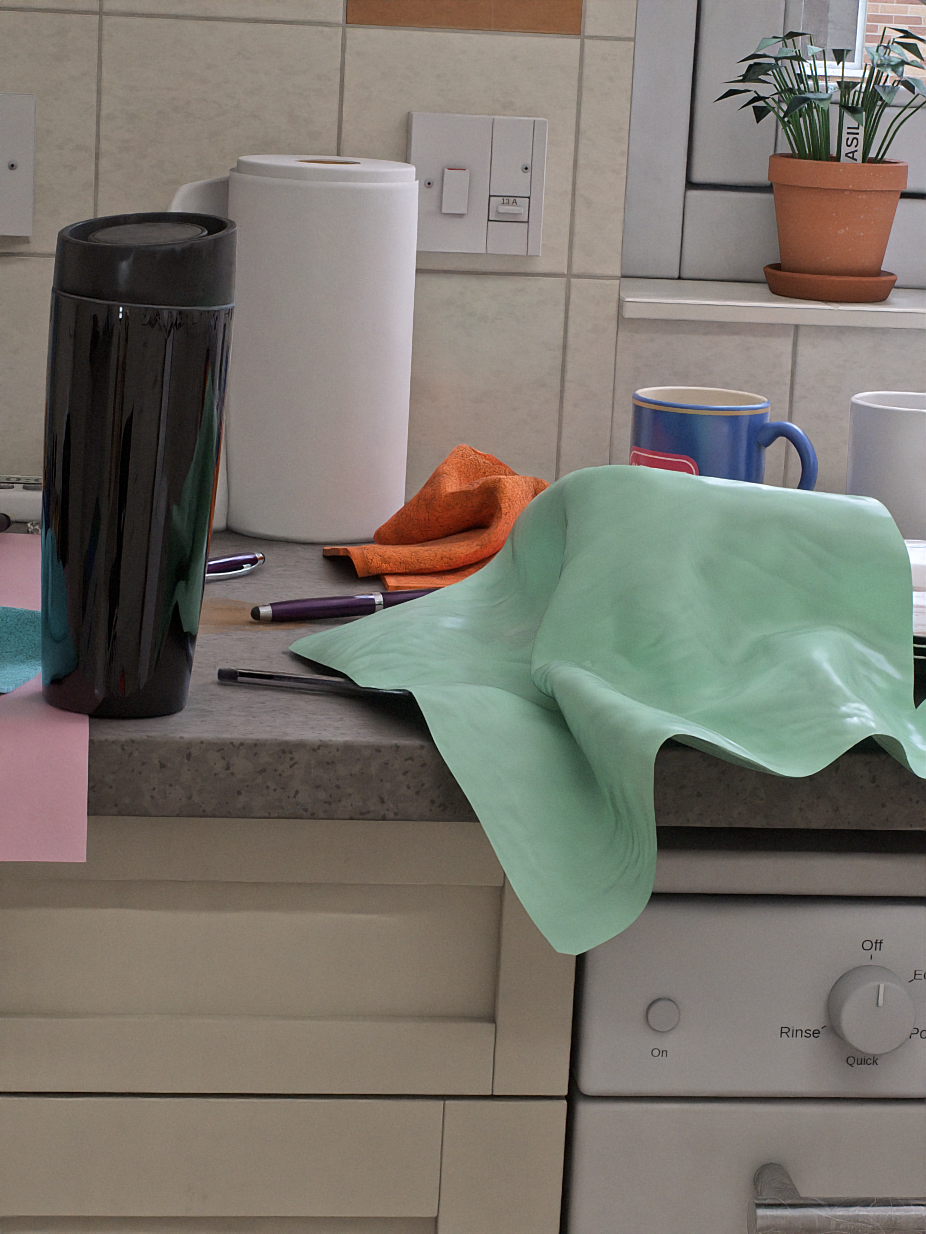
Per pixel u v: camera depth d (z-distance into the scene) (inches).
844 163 78.98
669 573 56.80
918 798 56.84
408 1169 58.74
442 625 59.95
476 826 57.43
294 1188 58.56
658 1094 58.78
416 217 73.64
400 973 58.20
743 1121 59.22
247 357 73.11
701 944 58.18
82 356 54.49
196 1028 57.65
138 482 54.78
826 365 79.82
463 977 58.36
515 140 76.57
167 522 55.18
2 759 54.04
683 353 79.33
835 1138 59.51
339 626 61.97
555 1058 58.59
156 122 76.56
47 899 57.11
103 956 57.47
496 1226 59.19
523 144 76.61
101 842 56.68
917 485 74.27
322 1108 58.28
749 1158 59.40
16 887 56.99
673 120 82.75
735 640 57.43
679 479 58.19
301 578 69.35
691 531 57.26
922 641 61.06
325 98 76.91
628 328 79.02
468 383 78.86
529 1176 59.04
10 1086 57.48
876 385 80.09
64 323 54.71
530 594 61.14
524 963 58.11
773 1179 58.71
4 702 56.62
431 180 76.50
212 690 58.57
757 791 56.45
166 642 55.89
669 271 83.62
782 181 79.87
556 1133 58.92
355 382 72.82
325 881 57.33
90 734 54.89
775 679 55.45
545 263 78.42
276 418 72.95
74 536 55.22
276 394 72.84
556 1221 59.31
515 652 58.93
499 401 79.05
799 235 80.06
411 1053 58.24
